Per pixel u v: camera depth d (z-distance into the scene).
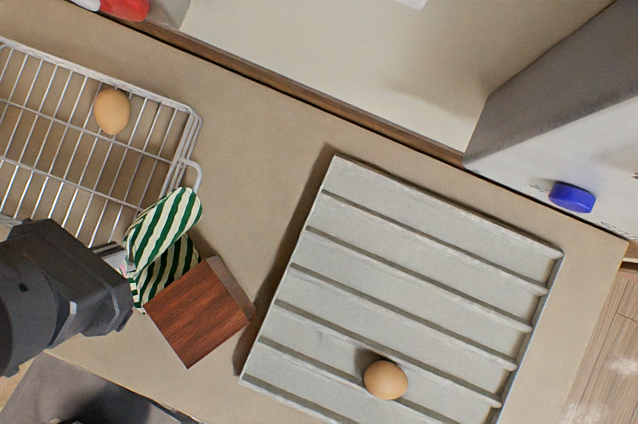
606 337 1.483
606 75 0.218
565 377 0.688
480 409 0.674
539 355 0.689
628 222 0.366
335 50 0.475
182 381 0.687
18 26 0.707
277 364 0.677
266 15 0.462
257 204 0.697
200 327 0.605
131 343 0.689
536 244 0.672
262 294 0.692
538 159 0.313
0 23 0.707
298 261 0.682
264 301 0.692
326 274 0.682
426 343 0.678
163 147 0.701
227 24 0.534
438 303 0.680
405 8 0.342
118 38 0.707
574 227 0.697
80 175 0.699
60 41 0.707
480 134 0.387
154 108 0.703
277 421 0.685
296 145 0.701
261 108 0.703
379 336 0.678
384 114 0.616
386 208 0.685
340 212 0.685
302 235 0.669
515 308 0.680
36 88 0.704
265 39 0.529
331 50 0.479
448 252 0.674
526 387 0.687
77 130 0.701
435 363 0.677
